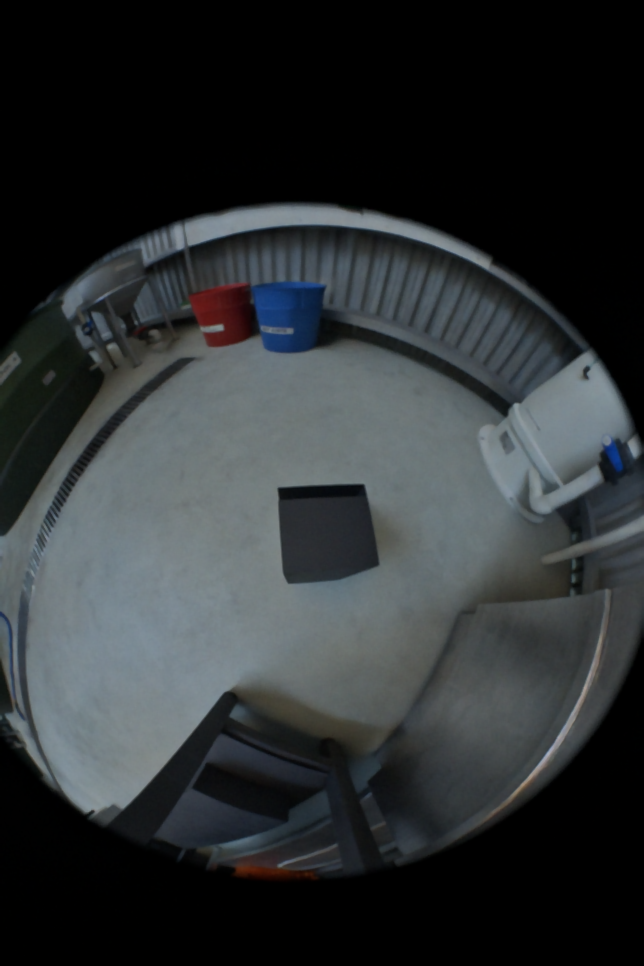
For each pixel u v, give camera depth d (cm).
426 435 63.1
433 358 74.7
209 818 12.6
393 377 72.1
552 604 16.8
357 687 44.3
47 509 55.4
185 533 53.2
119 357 89.4
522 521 56.2
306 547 26.6
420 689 43.5
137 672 43.3
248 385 67.9
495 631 27.3
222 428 61.9
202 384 69.0
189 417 63.7
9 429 24.9
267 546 52.7
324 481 57.2
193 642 46.5
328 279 47.9
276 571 51.2
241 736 29.3
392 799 15.5
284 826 25.4
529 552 53.1
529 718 9.3
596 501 34.0
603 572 27.4
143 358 82.4
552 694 8.4
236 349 77.3
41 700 31.1
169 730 38.8
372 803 19.4
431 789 12.3
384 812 13.0
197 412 64.3
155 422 63.8
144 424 63.9
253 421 62.6
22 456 40.8
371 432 62.2
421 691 43.3
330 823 16.9
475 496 57.7
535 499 39.4
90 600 47.6
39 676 35.6
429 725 26.8
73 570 49.6
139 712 39.6
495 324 29.8
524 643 19.2
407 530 54.2
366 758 37.7
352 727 41.1
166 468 58.3
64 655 41.4
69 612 45.9
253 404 64.8
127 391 71.8
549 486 40.1
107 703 38.9
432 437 63.1
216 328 65.7
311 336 67.7
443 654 45.6
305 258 35.1
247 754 27.1
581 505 43.3
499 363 49.2
